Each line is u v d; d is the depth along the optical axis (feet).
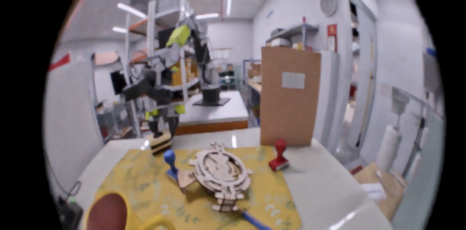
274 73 0.951
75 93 0.475
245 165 0.946
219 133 1.411
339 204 0.553
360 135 5.090
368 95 4.305
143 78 0.760
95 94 5.720
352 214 0.461
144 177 0.759
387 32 2.005
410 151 1.599
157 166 0.890
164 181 0.763
